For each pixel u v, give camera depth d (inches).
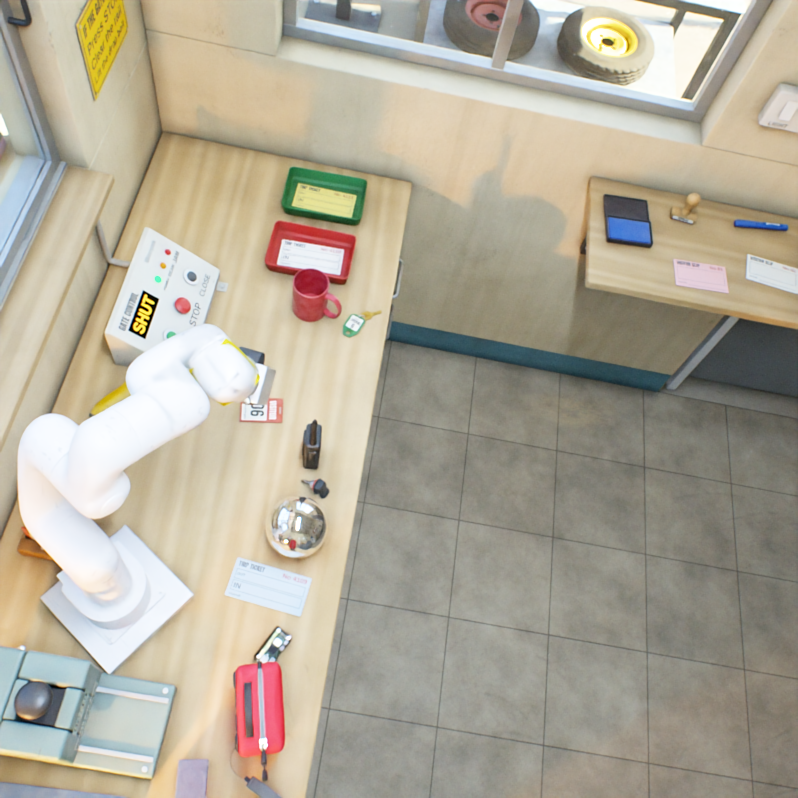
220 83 73.57
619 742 86.55
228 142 79.84
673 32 137.79
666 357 101.41
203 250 73.39
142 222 73.96
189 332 45.37
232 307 70.91
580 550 96.40
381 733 83.80
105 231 69.26
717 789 85.62
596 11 129.89
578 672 89.51
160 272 67.20
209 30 68.77
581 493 100.01
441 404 103.34
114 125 66.75
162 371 43.05
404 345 106.84
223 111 76.43
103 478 40.40
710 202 77.20
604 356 103.17
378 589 90.92
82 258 65.14
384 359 105.40
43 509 47.93
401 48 71.10
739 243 75.16
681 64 142.81
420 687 86.50
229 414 65.99
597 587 94.49
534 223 83.71
